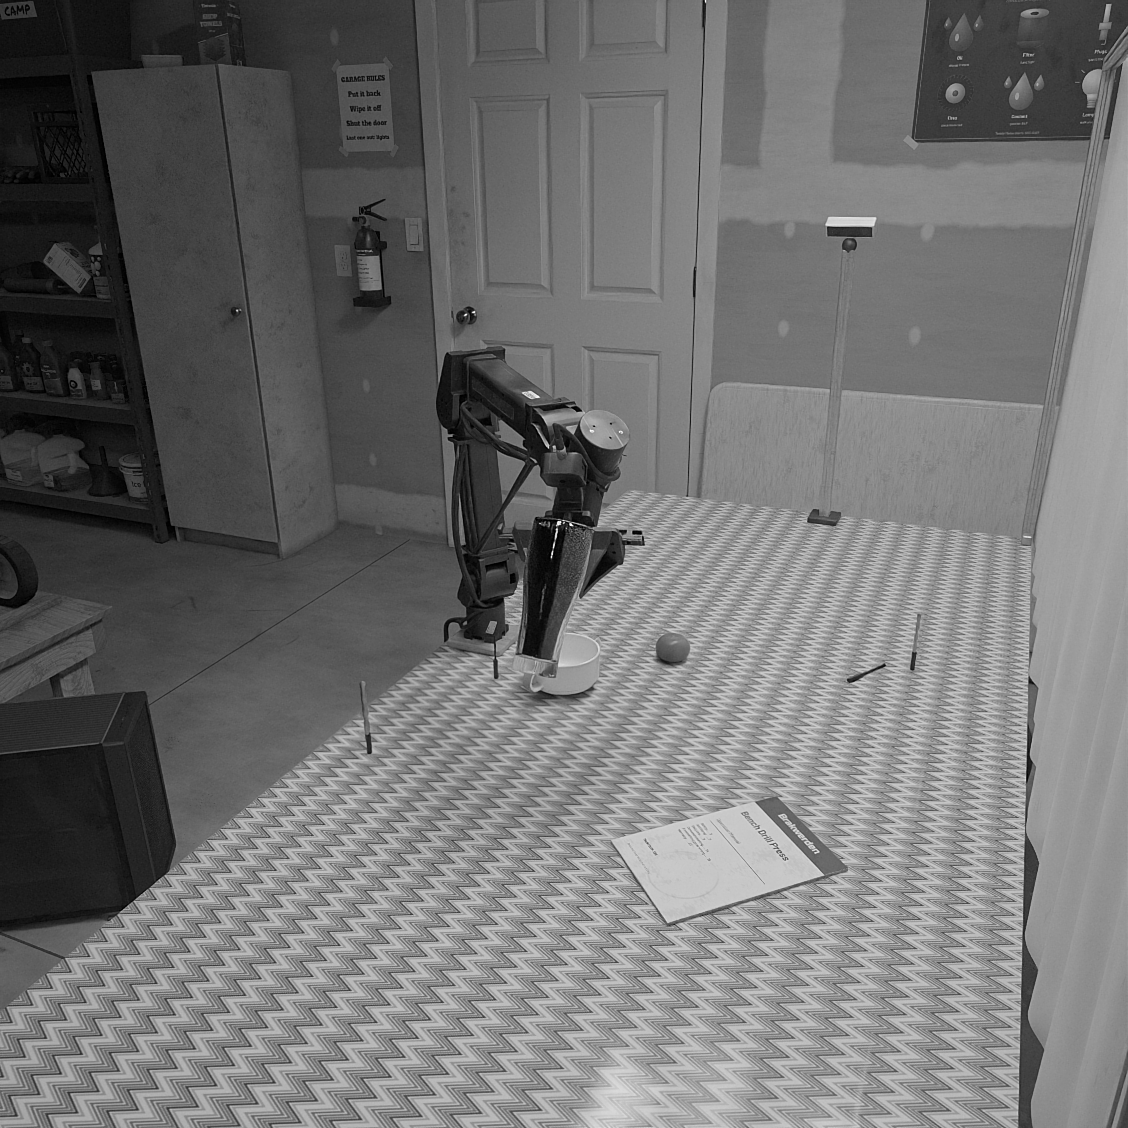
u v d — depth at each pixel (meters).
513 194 3.397
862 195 2.967
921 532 2.000
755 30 2.922
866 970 0.935
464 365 1.382
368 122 3.510
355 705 2.862
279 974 0.939
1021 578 1.780
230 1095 0.819
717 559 1.882
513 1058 0.849
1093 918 0.678
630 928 0.989
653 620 1.640
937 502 3.106
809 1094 0.813
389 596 3.568
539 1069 0.838
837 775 1.227
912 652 1.461
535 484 3.773
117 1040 0.871
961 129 2.804
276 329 3.681
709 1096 0.812
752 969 0.938
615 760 1.263
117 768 1.936
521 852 1.099
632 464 3.583
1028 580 1.772
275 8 3.497
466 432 1.426
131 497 4.141
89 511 4.195
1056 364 1.817
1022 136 2.752
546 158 3.318
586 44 3.137
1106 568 0.832
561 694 1.398
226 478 3.845
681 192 3.172
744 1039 0.864
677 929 0.987
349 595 3.581
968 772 1.229
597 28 3.097
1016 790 1.193
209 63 3.451
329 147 3.607
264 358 3.643
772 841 1.105
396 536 4.123
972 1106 0.801
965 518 3.084
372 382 3.897
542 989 0.919
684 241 3.223
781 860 1.075
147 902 1.033
